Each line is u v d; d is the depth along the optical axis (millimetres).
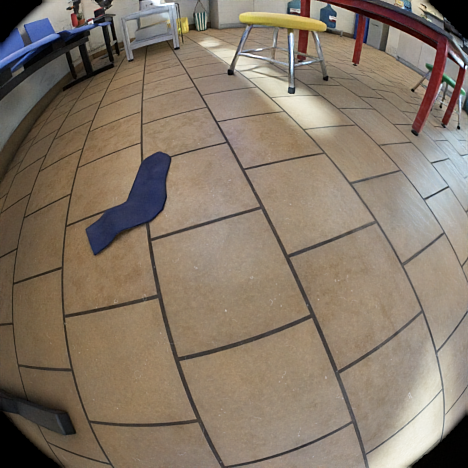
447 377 182
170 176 450
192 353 274
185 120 569
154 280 333
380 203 401
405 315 277
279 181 433
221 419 218
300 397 232
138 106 655
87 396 217
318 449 174
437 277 303
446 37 163
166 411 222
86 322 289
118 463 142
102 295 317
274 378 251
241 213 395
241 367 262
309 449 176
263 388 244
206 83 722
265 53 1005
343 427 191
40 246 368
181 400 234
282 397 234
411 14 211
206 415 221
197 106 613
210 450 186
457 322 241
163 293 322
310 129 534
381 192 417
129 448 171
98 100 764
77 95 901
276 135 516
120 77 931
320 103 626
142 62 1074
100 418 197
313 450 174
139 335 285
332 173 445
